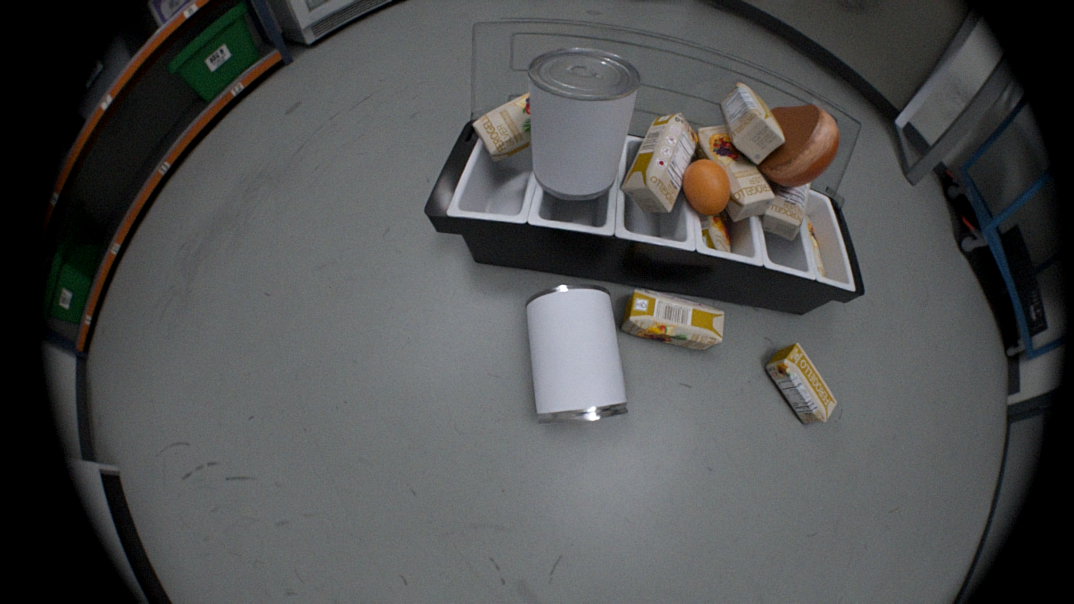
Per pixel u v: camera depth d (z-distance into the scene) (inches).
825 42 27.17
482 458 11.01
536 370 10.11
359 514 9.69
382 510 9.89
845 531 8.67
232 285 13.47
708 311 11.37
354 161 16.79
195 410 10.21
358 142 17.52
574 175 9.34
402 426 11.32
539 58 7.43
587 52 7.74
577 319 9.84
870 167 19.40
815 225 12.37
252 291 13.34
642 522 10.07
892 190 18.59
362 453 10.76
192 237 15.15
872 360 12.29
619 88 6.90
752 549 9.17
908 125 23.89
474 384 12.08
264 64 23.28
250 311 12.88
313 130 18.65
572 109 6.98
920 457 9.39
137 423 8.32
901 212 17.49
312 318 12.88
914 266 15.13
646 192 9.95
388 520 9.74
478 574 9.10
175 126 20.52
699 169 9.30
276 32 21.00
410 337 12.71
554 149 8.54
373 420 11.33
